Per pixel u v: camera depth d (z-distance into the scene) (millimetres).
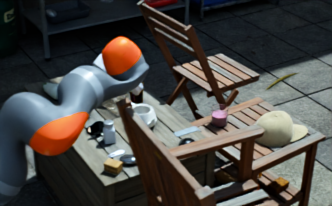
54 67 4339
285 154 2614
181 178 1732
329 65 4417
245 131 2405
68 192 2743
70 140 1684
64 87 1775
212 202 1631
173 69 3300
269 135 2653
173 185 1927
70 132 1678
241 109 2953
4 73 4249
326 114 3789
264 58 4502
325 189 3113
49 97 2838
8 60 4435
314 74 4278
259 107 2973
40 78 4186
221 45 4703
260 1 5589
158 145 1844
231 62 3373
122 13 4683
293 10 5394
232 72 3262
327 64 4432
